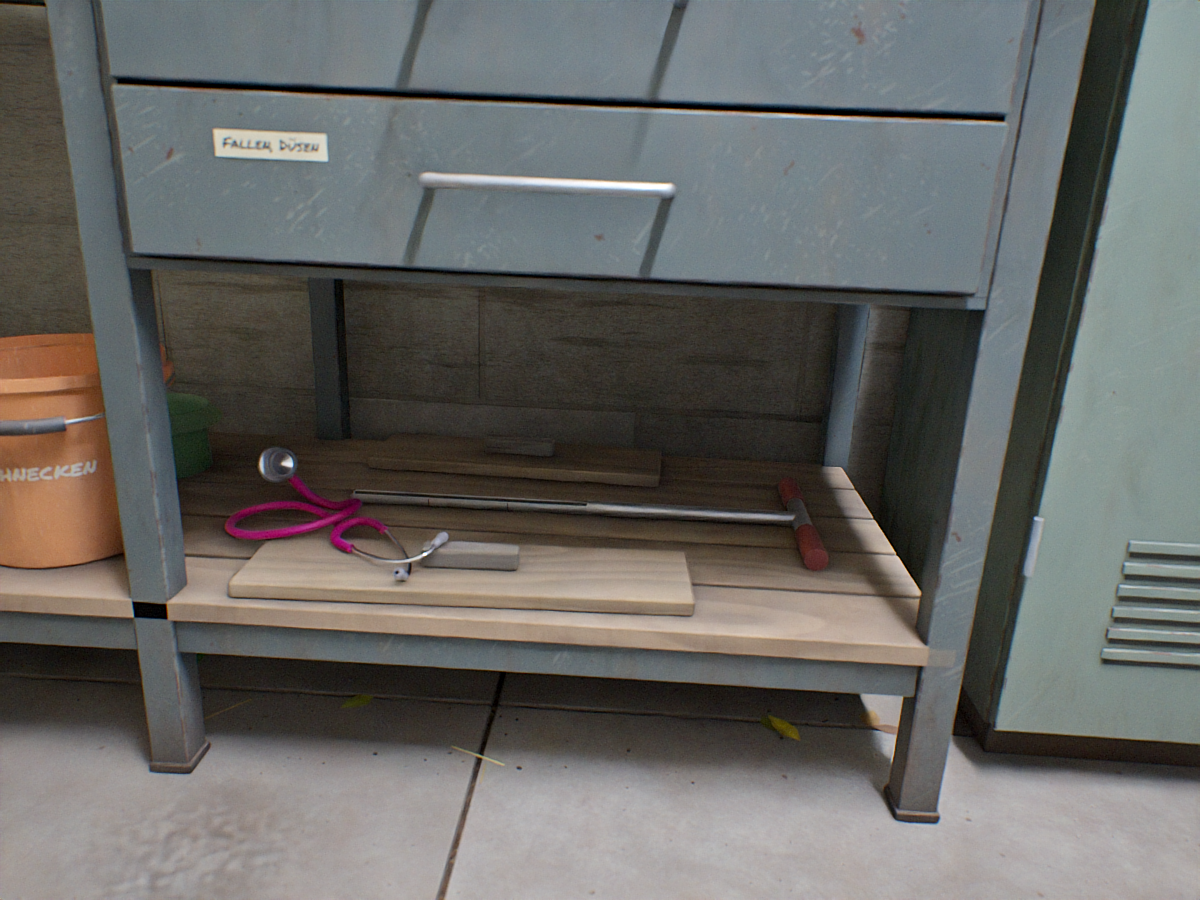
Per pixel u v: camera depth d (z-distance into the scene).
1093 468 0.853
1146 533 0.871
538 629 0.857
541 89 0.689
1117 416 0.837
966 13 0.659
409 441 1.312
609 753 0.986
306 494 1.090
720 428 1.410
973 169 0.692
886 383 1.376
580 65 0.682
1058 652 0.916
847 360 1.285
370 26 0.681
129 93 0.705
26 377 1.014
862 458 1.414
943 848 0.871
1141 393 0.829
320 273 0.760
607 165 0.704
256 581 0.874
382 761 0.958
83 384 0.860
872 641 0.848
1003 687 0.933
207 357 1.414
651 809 0.904
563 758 0.975
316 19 0.681
